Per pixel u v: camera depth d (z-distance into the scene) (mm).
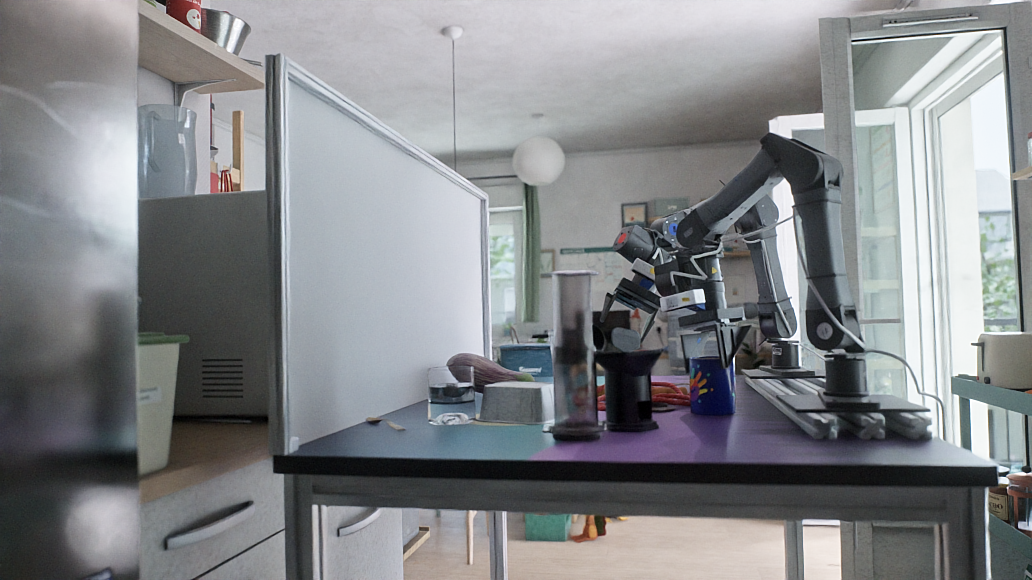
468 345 1993
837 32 2410
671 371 5442
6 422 587
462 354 1686
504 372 1630
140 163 1674
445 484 937
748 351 5570
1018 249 2294
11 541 586
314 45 3969
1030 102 2275
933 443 933
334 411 1170
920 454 867
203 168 1909
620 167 6689
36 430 615
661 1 3517
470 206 2063
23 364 605
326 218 1164
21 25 611
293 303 1051
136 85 750
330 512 1396
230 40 1708
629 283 1483
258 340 1373
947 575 814
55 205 643
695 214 1318
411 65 4331
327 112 1179
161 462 937
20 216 607
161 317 1421
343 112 1227
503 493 931
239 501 1101
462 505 931
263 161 6019
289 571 979
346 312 1228
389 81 4612
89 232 682
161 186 1744
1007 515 1938
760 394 1546
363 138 1322
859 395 1083
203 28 1662
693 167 6547
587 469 890
